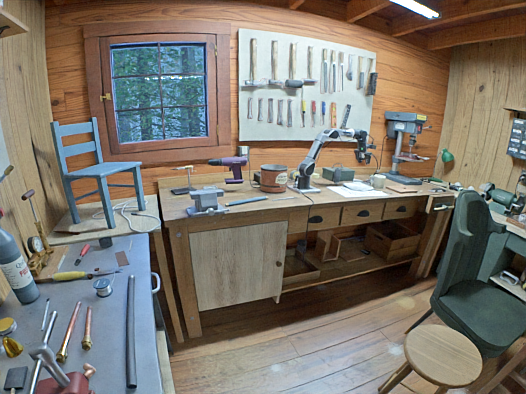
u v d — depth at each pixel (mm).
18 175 876
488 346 963
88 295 734
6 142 775
